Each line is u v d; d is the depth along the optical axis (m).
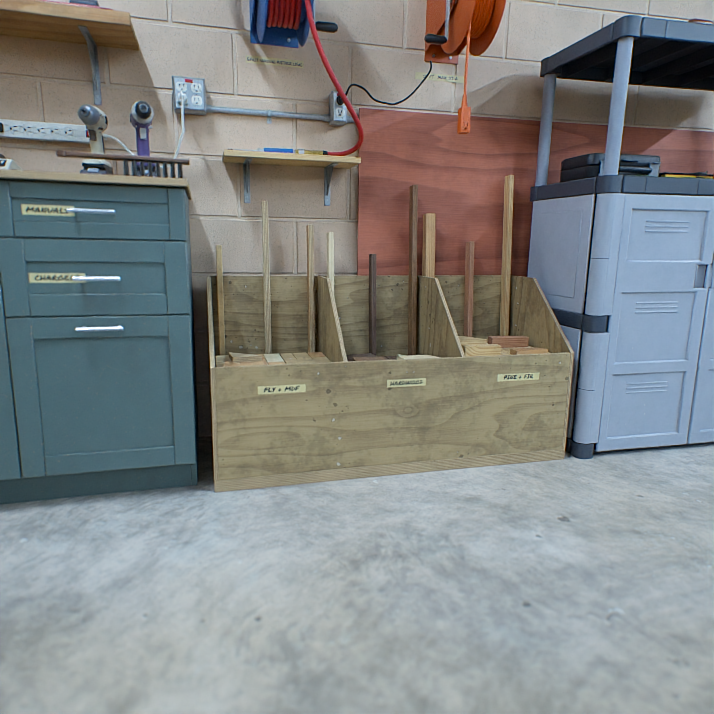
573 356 1.913
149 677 0.983
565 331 2.040
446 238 2.211
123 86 1.863
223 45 1.911
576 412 1.992
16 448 1.512
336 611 1.157
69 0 1.646
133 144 1.899
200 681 0.975
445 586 1.246
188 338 1.569
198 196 1.982
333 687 0.964
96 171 1.688
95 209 1.453
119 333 1.521
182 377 1.585
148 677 0.983
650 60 1.992
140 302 1.519
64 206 1.434
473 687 0.970
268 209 2.051
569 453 2.045
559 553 1.388
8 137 1.788
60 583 1.243
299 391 1.688
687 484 1.803
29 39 1.772
